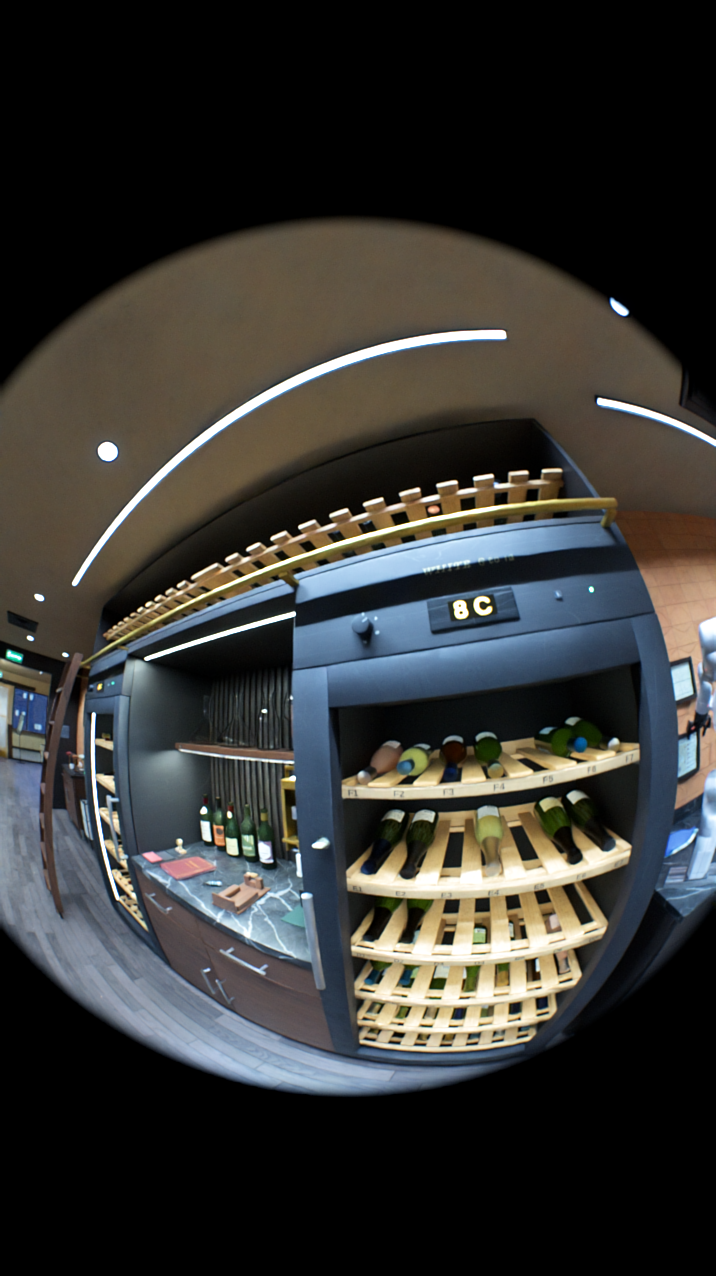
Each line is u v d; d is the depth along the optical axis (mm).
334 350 407
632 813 314
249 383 478
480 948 339
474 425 577
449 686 455
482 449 661
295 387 499
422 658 486
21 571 840
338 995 310
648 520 717
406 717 1018
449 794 459
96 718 1282
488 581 472
